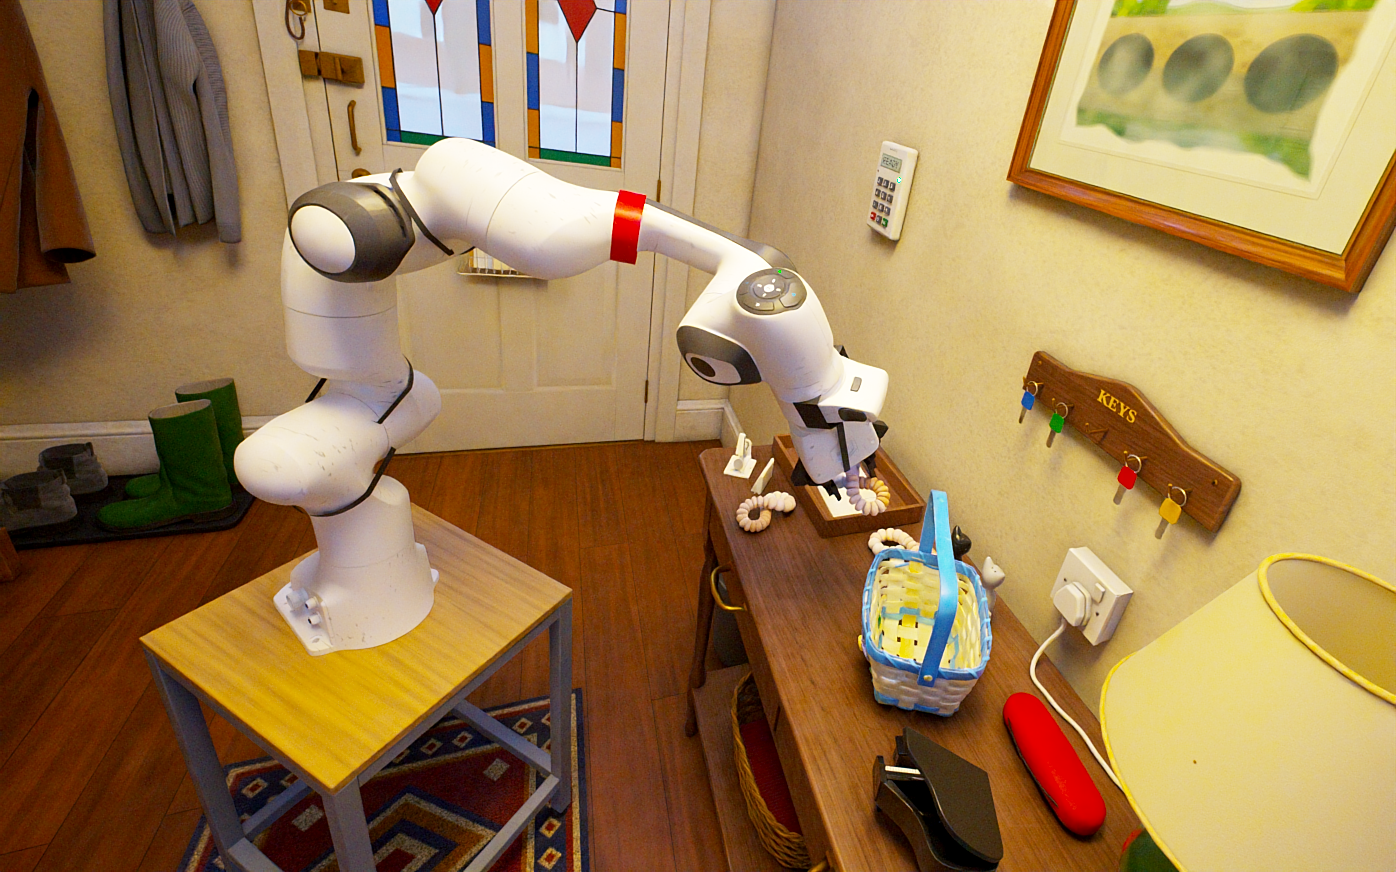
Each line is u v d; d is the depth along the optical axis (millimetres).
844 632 866
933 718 769
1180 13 726
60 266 1459
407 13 1730
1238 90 665
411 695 851
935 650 677
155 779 1223
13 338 1687
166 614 1534
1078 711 817
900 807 601
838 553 1011
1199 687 419
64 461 1719
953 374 1151
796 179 1894
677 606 1840
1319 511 600
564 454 2408
